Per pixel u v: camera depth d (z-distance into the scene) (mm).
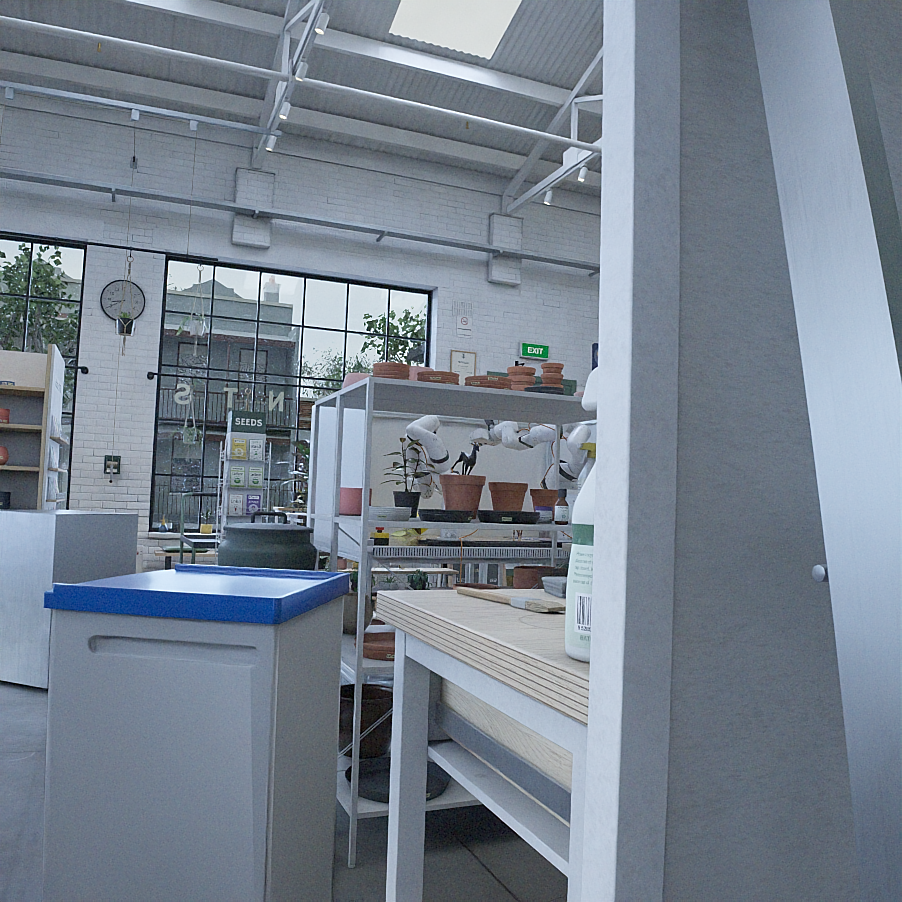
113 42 5323
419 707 947
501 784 827
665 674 503
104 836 1361
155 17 6496
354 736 2129
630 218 509
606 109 542
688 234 529
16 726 3189
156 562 7294
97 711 1377
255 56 6976
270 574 1845
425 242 8448
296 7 6247
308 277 8160
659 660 502
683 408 521
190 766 1350
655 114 518
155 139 7431
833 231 429
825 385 425
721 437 533
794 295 453
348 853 2198
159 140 7445
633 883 488
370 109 7720
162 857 1346
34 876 1951
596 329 9220
